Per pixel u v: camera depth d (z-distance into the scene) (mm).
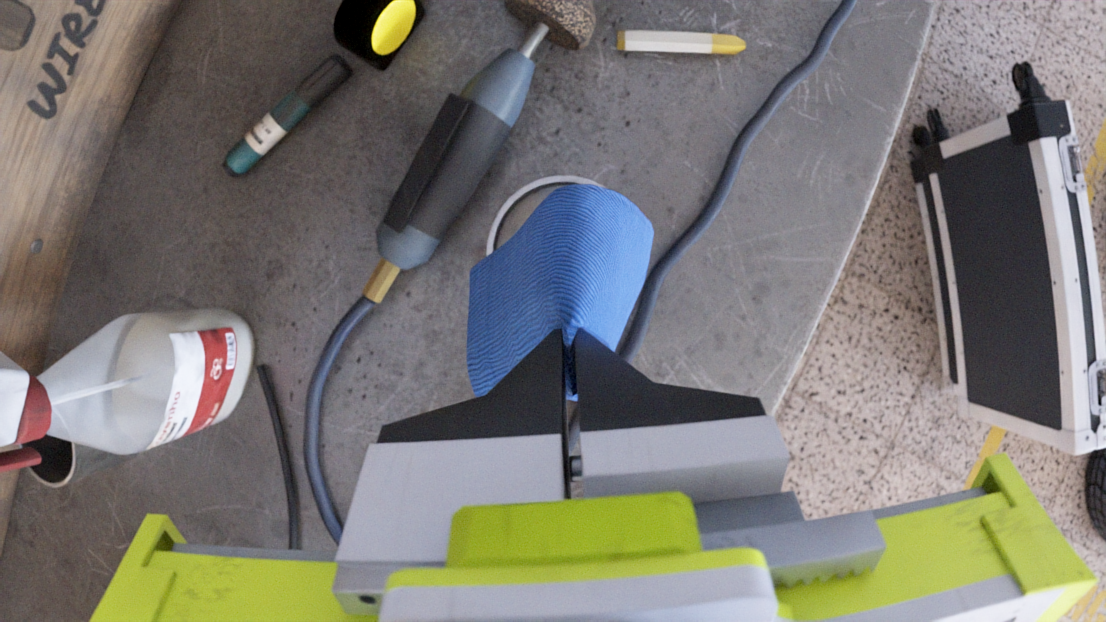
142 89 442
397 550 93
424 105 425
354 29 367
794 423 1283
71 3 334
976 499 97
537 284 190
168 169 443
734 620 73
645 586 73
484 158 389
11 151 344
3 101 322
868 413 1269
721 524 102
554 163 421
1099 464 1177
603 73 415
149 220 446
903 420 1263
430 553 92
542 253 194
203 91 438
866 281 1255
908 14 394
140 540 106
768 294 415
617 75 415
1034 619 83
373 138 429
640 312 413
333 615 94
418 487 104
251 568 103
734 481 104
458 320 431
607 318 218
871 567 87
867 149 404
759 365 418
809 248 411
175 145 442
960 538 91
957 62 1205
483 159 389
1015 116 734
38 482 471
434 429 120
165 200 444
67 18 337
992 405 942
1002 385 903
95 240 452
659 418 117
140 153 444
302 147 434
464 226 428
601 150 418
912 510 103
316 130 432
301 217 436
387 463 110
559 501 85
